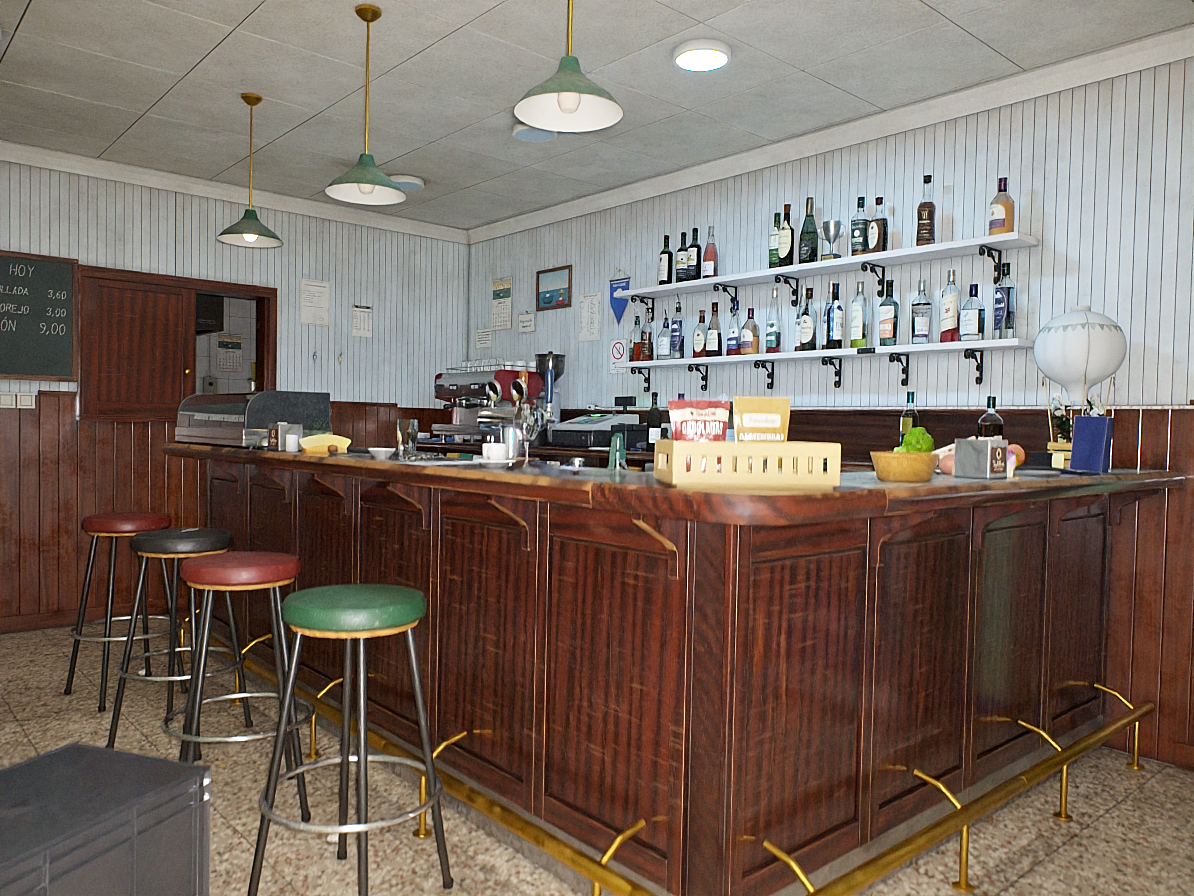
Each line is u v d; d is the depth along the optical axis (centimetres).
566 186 520.9
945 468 247.3
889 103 379.4
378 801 269.6
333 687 324.4
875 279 399.9
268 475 345.6
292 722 255.4
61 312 479.4
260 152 466.6
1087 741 275.8
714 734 187.4
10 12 310.2
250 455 331.6
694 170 475.5
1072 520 303.4
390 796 273.4
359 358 597.2
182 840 181.4
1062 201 339.3
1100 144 329.1
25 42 334.9
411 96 382.4
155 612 516.7
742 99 378.2
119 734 322.2
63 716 340.3
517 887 221.0
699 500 161.0
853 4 292.2
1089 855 244.0
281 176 511.7
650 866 199.7
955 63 337.1
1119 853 245.5
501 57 339.9
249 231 376.0
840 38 317.6
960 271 369.9
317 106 396.7
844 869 214.8
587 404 547.4
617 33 317.2
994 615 265.6
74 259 481.9
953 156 372.0
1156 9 291.5
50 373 477.0
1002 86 351.5
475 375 559.2
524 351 601.0
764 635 191.0
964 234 368.6
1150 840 253.8
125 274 496.2
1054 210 341.5
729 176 462.6
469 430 555.2
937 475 239.7
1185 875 233.8
